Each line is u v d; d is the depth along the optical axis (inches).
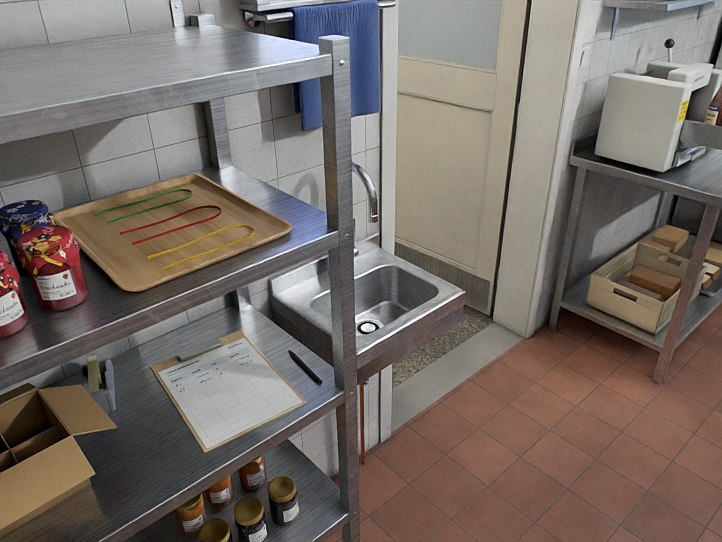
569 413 94.16
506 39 92.28
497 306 114.00
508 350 108.33
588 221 111.19
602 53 91.10
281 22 51.37
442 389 99.55
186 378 49.65
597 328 113.72
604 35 89.47
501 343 110.17
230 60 33.34
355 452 52.80
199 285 34.66
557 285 108.84
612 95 88.72
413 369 104.15
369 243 69.64
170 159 49.19
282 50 35.76
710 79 89.18
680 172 88.97
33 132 25.43
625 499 79.87
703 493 80.42
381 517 78.16
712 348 107.77
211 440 43.59
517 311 110.52
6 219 33.57
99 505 38.96
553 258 106.84
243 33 41.84
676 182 85.59
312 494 58.19
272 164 56.50
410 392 99.04
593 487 81.70
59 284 31.70
